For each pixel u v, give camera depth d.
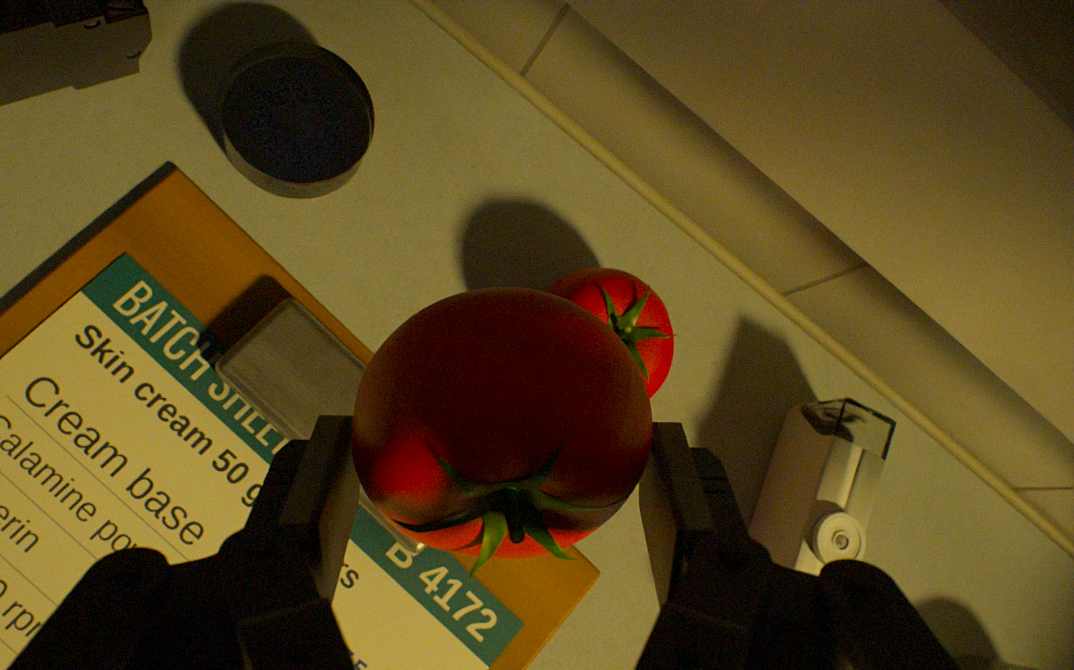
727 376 0.391
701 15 0.233
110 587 0.131
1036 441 0.378
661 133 0.353
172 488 0.311
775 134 0.254
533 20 0.342
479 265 0.364
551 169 0.380
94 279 0.313
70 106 0.325
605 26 0.258
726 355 0.392
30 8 0.276
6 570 0.291
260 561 0.137
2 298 0.309
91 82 0.325
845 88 0.225
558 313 0.159
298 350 0.319
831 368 0.408
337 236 0.348
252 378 0.313
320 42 0.358
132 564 0.133
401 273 0.353
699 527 0.150
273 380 0.315
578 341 0.156
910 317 0.358
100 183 0.324
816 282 0.376
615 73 0.339
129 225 0.320
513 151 0.376
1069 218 0.216
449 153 0.367
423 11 0.372
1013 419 0.375
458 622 0.333
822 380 0.406
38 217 0.316
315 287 0.342
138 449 0.309
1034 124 0.200
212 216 0.330
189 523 0.311
